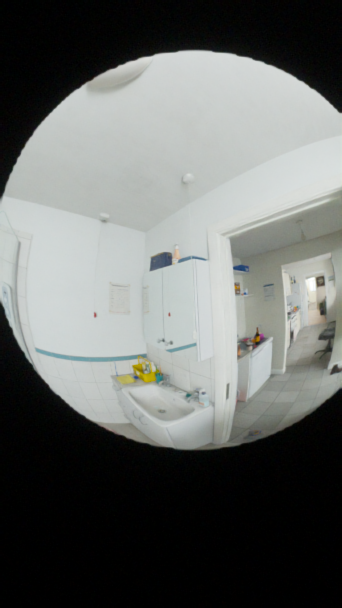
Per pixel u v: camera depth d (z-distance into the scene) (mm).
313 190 568
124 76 208
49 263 909
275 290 2459
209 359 822
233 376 740
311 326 4276
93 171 766
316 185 555
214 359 787
